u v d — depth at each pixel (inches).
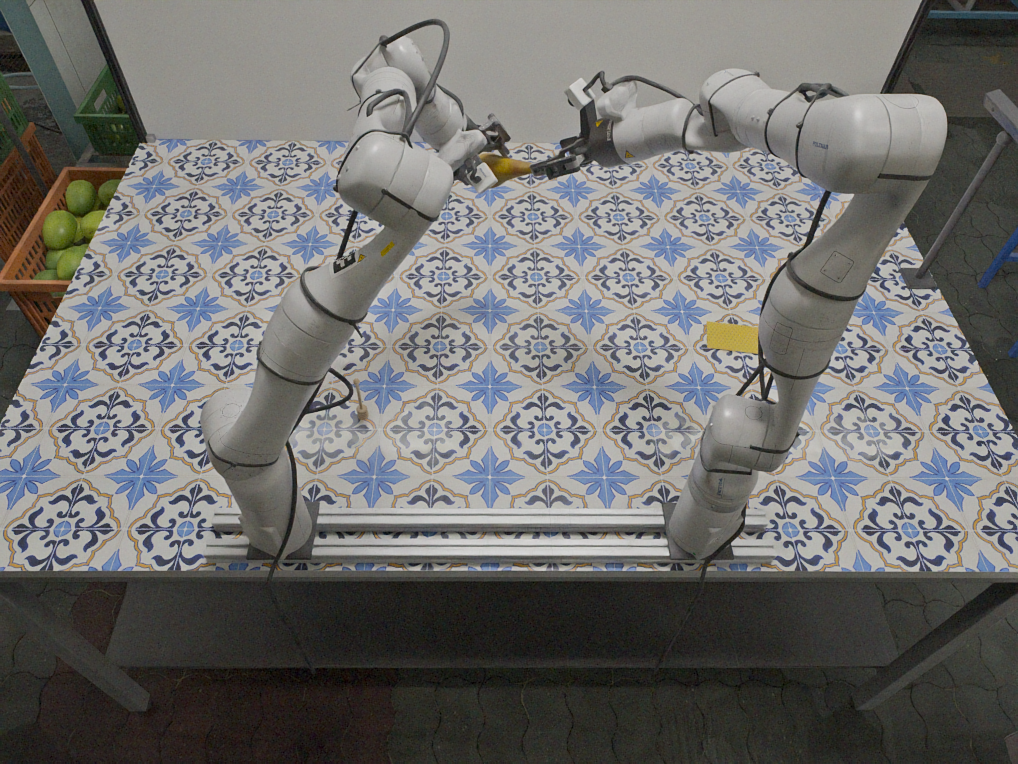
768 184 74.32
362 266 33.14
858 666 70.21
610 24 68.49
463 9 67.36
